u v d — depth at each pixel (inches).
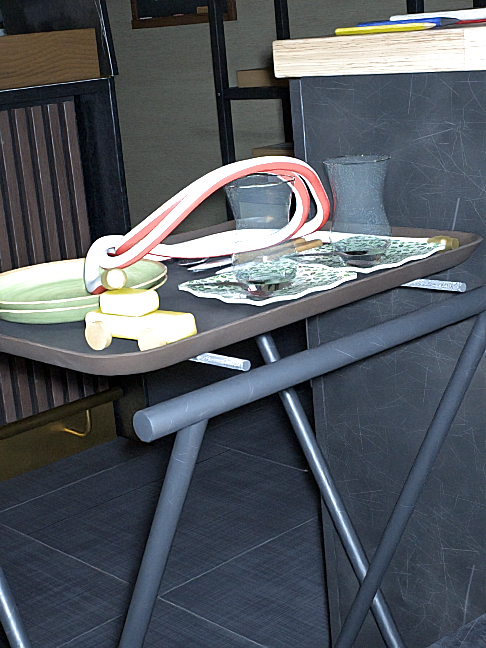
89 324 34.78
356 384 51.18
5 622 40.79
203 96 178.58
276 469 107.35
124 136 195.27
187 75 180.11
